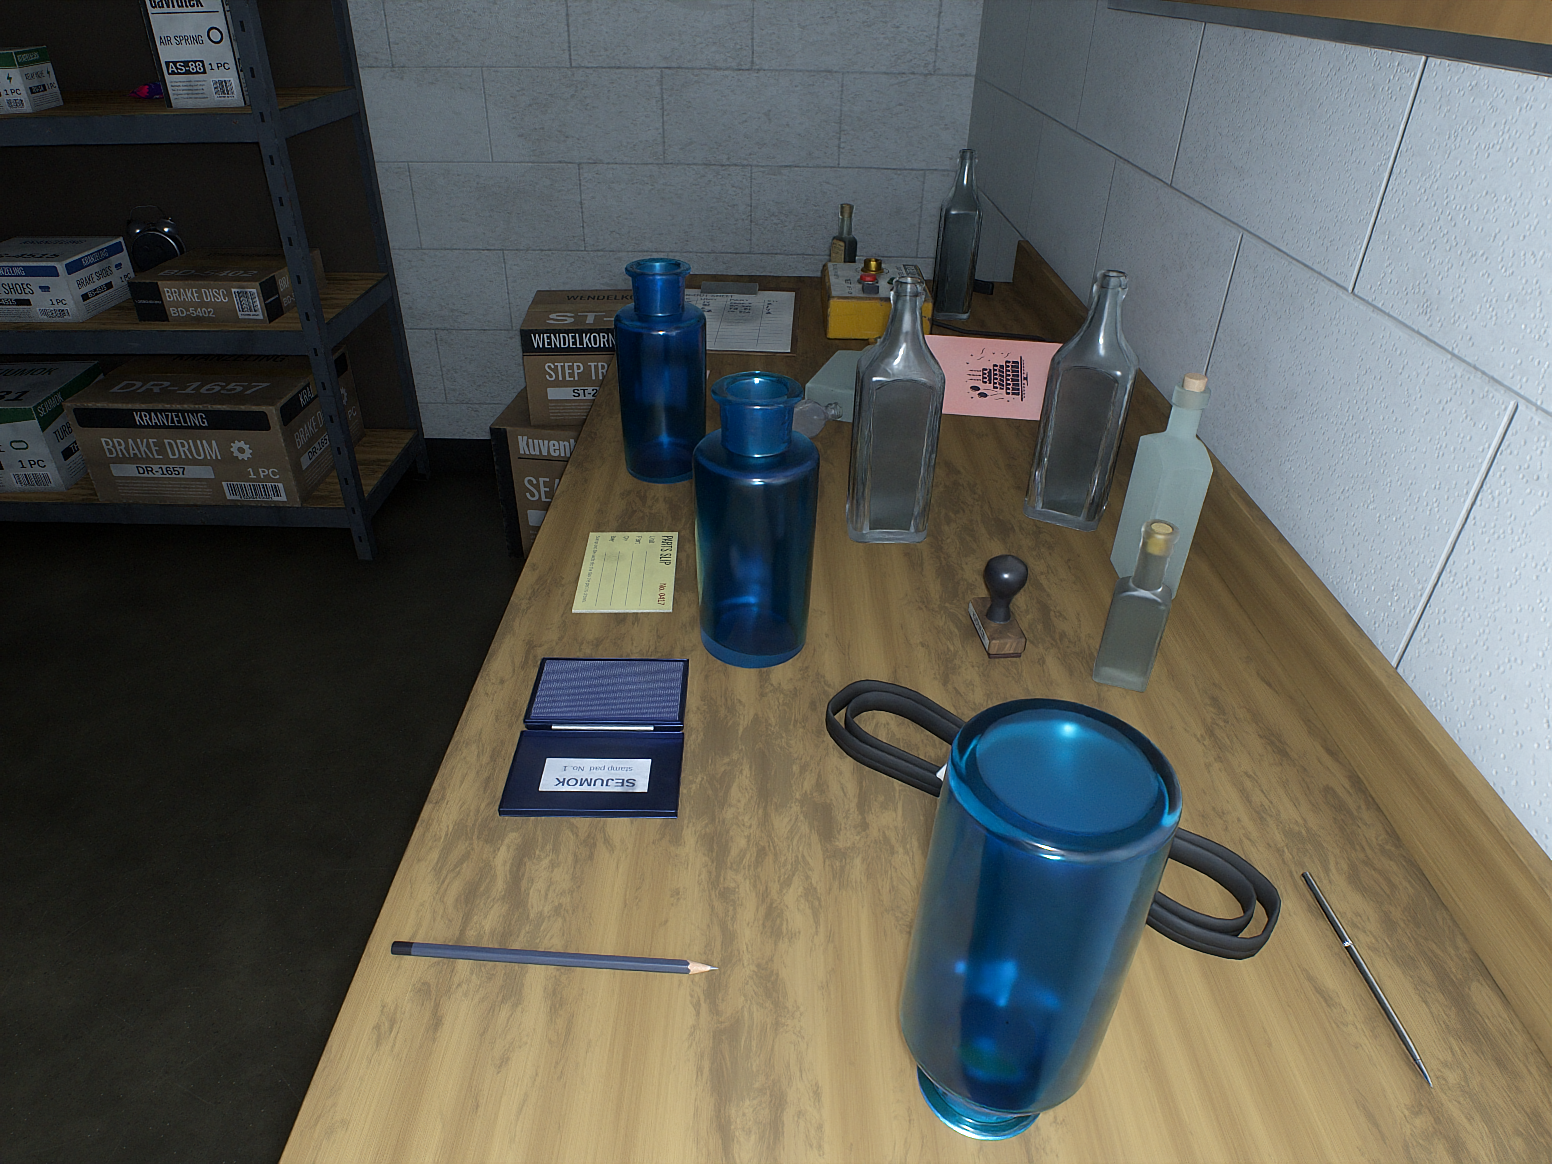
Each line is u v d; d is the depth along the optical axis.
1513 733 0.537
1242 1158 0.430
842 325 1.344
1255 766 0.648
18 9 2.028
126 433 2.115
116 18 2.041
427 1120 0.440
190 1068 1.225
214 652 1.971
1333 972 0.513
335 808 1.618
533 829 0.592
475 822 0.596
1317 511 0.749
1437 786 0.559
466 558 2.295
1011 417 1.136
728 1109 0.448
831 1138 0.438
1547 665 0.514
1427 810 0.567
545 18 2.058
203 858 1.519
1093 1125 0.443
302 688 1.880
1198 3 0.926
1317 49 0.749
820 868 0.571
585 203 2.275
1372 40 0.648
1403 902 0.552
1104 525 0.925
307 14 2.039
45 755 1.704
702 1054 0.471
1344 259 0.715
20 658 1.939
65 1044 1.244
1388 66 0.658
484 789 0.620
